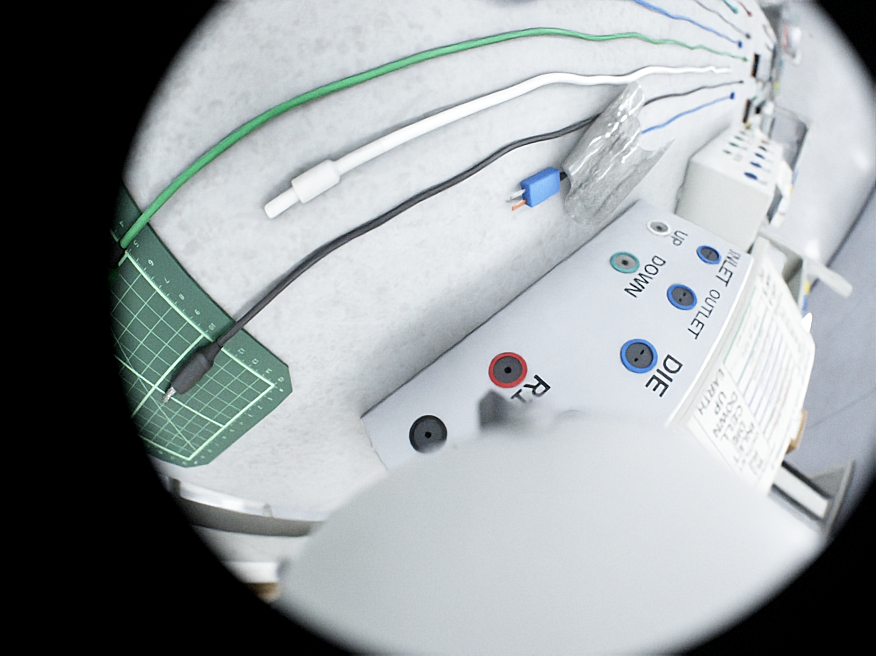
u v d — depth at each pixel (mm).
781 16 1085
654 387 163
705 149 403
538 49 120
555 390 172
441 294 171
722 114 427
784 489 328
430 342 186
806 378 374
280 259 91
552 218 209
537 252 219
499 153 141
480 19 92
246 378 94
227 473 96
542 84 130
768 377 340
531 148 158
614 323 200
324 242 103
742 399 311
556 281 235
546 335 201
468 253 169
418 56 85
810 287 2733
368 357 152
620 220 281
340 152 90
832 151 1701
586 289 225
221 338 76
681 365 169
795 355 381
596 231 271
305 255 99
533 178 167
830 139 1652
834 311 1786
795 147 2105
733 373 321
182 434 66
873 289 1147
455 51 94
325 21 56
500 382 179
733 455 278
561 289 228
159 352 53
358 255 119
